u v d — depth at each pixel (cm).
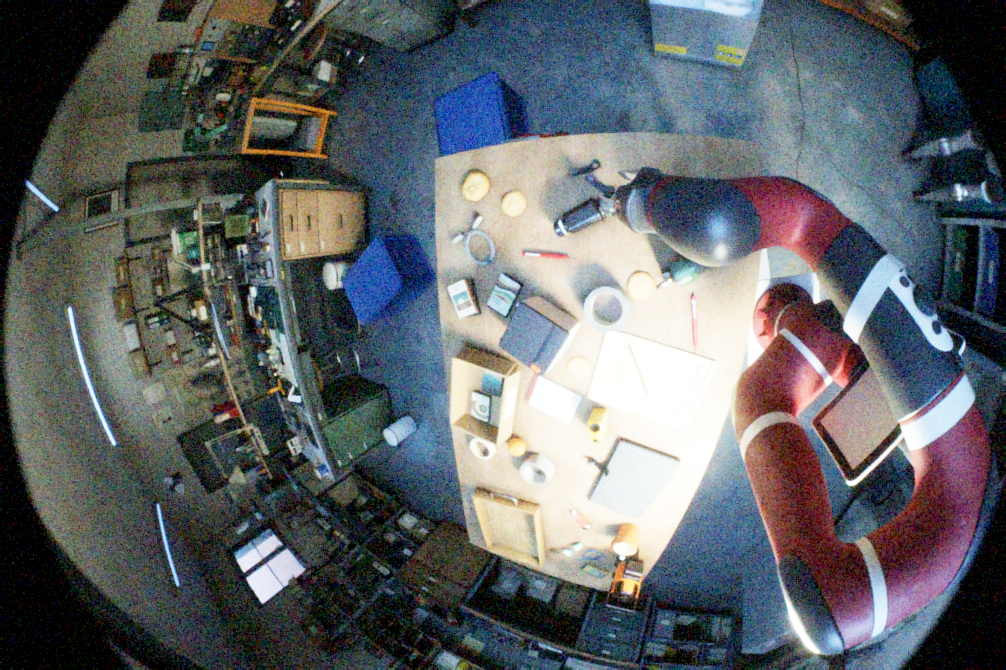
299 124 216.4
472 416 100.9
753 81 76.4
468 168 75.1
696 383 64.2
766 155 88.6
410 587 198.1
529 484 99.8
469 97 113.0
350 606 195.3
